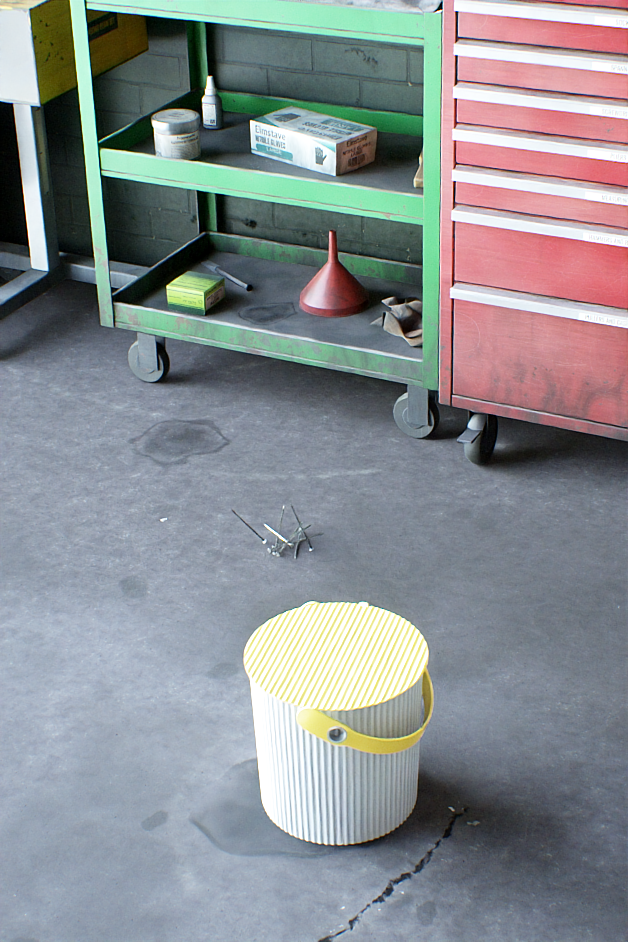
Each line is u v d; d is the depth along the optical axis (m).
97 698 2.829
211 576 3.141
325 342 3.517
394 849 2.496
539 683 2.834
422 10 3.282
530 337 3.247
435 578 3.117
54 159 4.219
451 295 3.252
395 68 3.700
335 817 2.481
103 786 2.634
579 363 3.225
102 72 3.751
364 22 3.158
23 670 2.902
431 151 3.209
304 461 3.508
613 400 3.228
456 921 2.367
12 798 2.616
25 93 3.636
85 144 3.558
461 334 3.312
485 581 3.104
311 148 3.513
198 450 3.560
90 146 3.554
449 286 3.277
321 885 2.435
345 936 2.348
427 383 3.442
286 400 3.748
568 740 2.703
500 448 3.536
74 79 3.663
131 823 2.559
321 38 3.747
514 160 3.101
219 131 3.767
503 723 2.745
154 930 2.367
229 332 3.612
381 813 2.499
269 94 3.867
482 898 2.405
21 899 2.426
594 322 3.173
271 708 2.427
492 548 3.201
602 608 3.020
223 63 3.885
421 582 3.107
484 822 2.542
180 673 2.883
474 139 3.088
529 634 2.957
